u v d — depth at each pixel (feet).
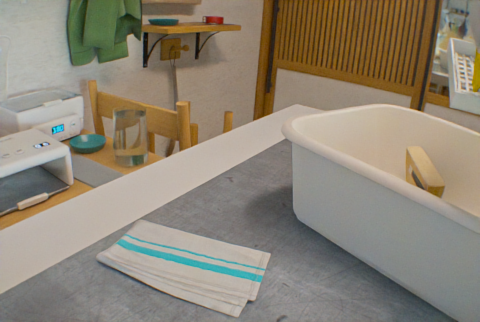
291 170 2.204
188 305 1.173
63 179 2.232
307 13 6.026
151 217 1.634
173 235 1.455
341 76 6.023
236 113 6.431
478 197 1.770
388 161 2.171
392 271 1.311
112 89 4.055
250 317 1.147
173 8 4.466
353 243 1.441
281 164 2.272
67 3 3.225
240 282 1.259
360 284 1.320
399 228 1.229
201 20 4.980
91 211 1.645
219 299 1.186
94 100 3.407
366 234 1.369
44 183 2.187
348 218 1.423
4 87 2.938
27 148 2.040
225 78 5.865
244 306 1.167
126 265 1.274
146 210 1.703
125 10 3.180
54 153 2.055
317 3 5.855
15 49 2.920
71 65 3.501
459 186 1.855
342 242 1.493
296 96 6.595
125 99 3.195
